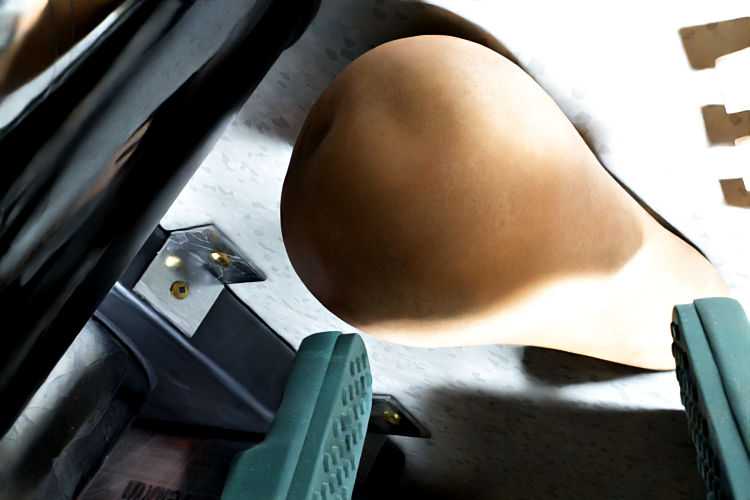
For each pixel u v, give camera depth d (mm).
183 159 180
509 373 327
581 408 324
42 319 155
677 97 191
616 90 197
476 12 197
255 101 261
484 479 426
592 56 192
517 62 203
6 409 153
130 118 167
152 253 351
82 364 360
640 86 193
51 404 350
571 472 374
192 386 394
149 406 455
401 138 168
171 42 174
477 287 170
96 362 365
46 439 348
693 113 192
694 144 199
